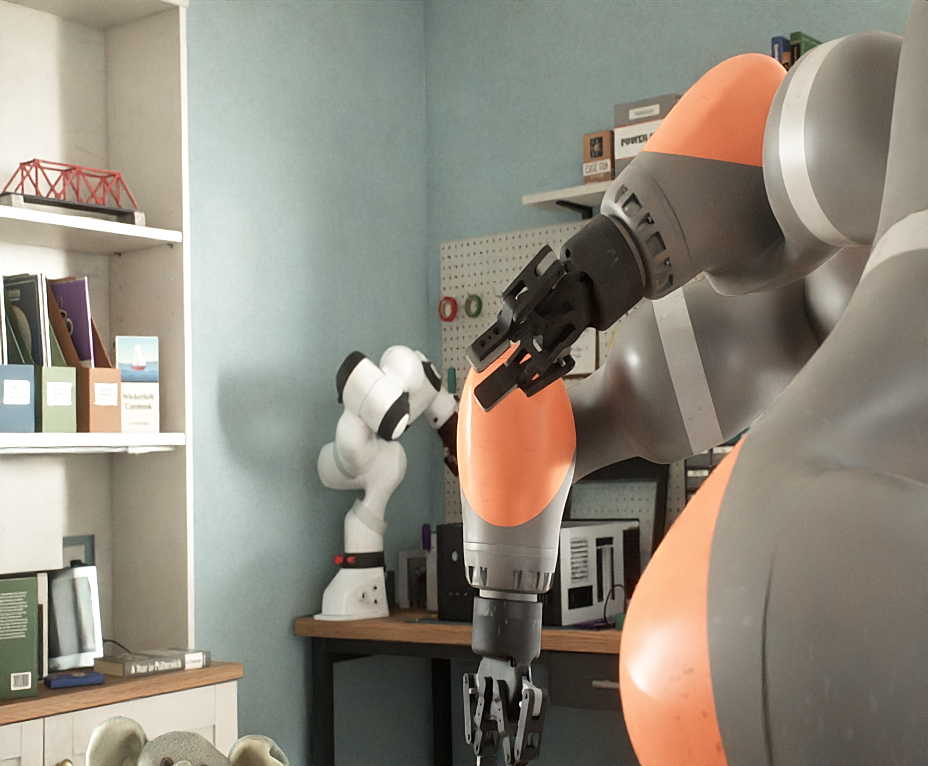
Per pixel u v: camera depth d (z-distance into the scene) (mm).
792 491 796
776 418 870
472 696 1627
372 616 4124
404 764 4623
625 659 838
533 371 1392
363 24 4609
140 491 3640
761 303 1535
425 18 4849
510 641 1553
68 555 3622
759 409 1542
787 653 745
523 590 1554
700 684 779
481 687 1590
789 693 743
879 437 862
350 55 4553
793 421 860
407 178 4754
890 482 782
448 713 4639
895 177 974
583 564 3801
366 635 4035
